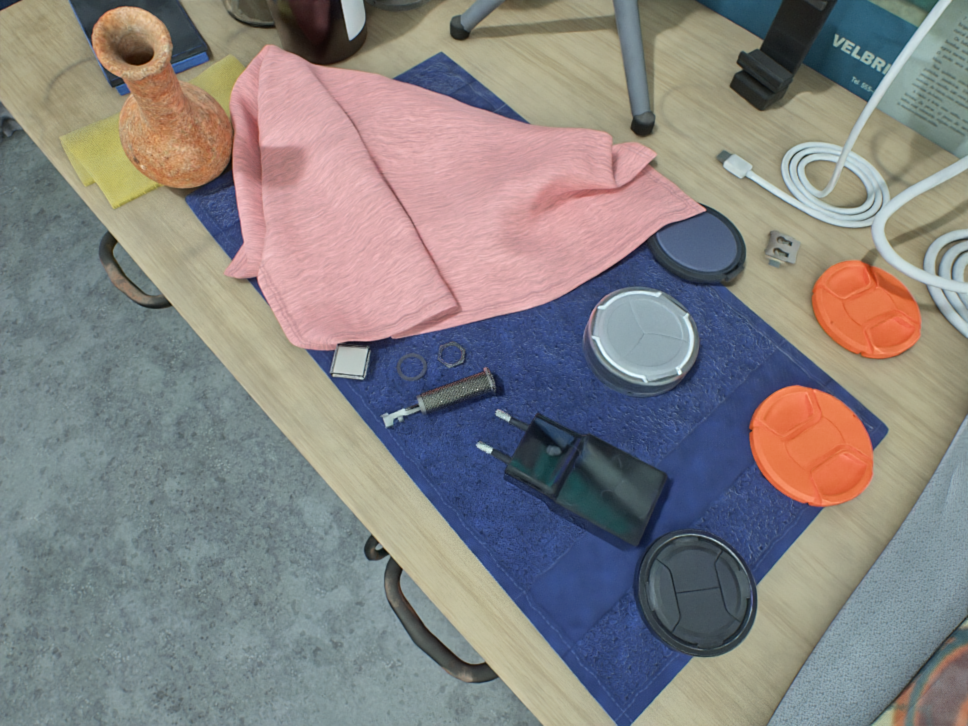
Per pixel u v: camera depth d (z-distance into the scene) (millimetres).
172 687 943
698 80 418
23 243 1310
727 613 257
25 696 931
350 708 936
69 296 1252
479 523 279
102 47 245
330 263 336
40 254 1298
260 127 365
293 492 1082
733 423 303
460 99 399
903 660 252
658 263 344
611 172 353
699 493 287
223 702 935
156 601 998
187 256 347
